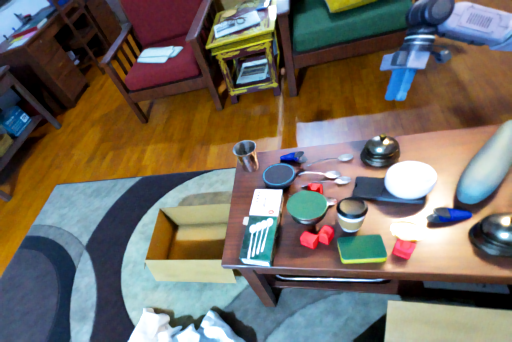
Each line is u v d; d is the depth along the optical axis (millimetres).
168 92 2210
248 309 1265
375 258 684
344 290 1040
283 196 893
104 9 3821
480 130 819
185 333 1189
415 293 961
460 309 729
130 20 2340
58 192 2315
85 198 2147
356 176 864
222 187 1751
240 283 1349
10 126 2716
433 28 698
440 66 1760
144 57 2275
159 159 2143
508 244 595
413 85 1740
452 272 637
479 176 673
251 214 858
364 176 855
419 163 739
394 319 811
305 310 1186
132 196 1981
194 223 1631
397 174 790
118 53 3837
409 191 712
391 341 858
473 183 673
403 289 979
